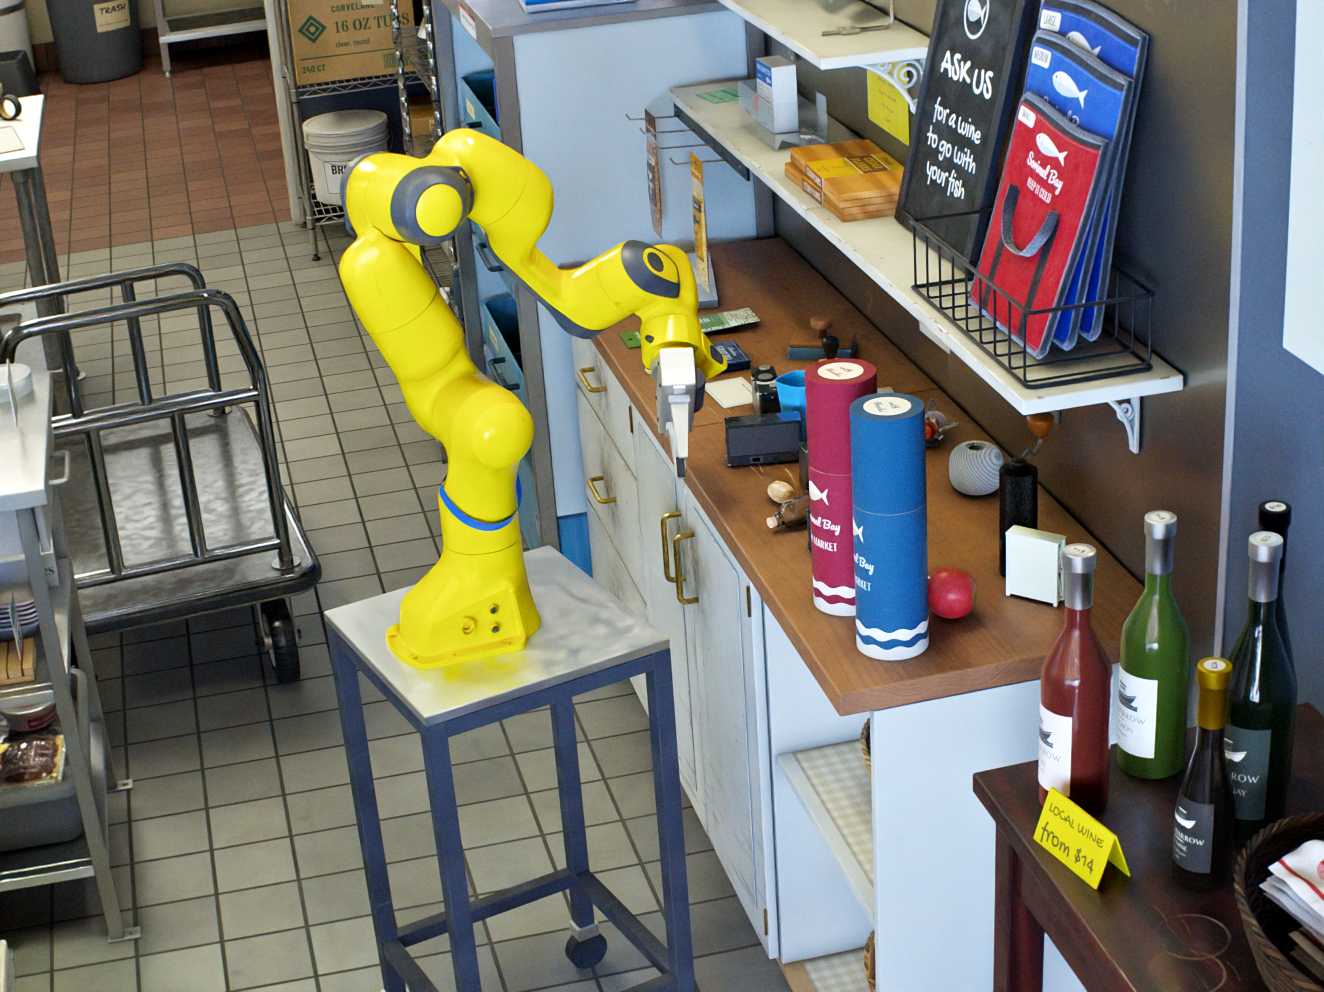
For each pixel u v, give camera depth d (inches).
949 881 110.00
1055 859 84.87
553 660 117.09
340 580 199.13
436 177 106.46
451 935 118.85
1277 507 83.71
